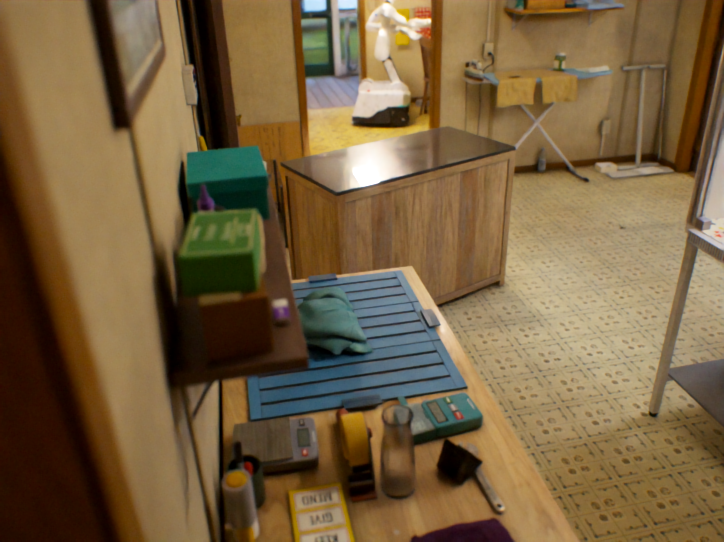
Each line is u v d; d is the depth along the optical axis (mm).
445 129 3698
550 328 3305
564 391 2844
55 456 440
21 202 363
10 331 391
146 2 1008
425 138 3543
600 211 4681
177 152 1390
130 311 685
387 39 6682
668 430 2596
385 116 6885
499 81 4701
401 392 1672
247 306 889
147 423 702
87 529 475
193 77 1790
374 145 3451
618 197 4920
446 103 5101
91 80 628
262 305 894
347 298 1936
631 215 4597
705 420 2641
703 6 4852
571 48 5103
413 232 3180
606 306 3483
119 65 685
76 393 427
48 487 451
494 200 3425
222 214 999
